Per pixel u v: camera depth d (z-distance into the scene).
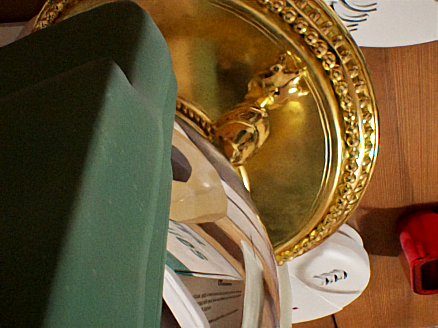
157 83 0.077
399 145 0.336
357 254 0.387
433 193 0.373
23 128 0.059
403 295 0.484
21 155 0.056
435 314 0.517
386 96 0.306
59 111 0.059
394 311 0.508
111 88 0.062
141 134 0.064
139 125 0.065
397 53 0.283
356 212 0.387
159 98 0.076
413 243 0.380
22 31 0.243
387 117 0.318
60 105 0.060
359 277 0.398
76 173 0.051
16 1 0.256
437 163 0.349
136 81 0.072
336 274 0.391
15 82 0.079
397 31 0.236
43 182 0.051
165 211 0.068
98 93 0.059
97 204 0.051
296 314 0.435
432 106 0.312
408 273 0.398
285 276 0.298
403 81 0.298
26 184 0.052
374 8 0.228
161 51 0.082
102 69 0.063
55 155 0.054
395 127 0.324
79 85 0.062
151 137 0.067
